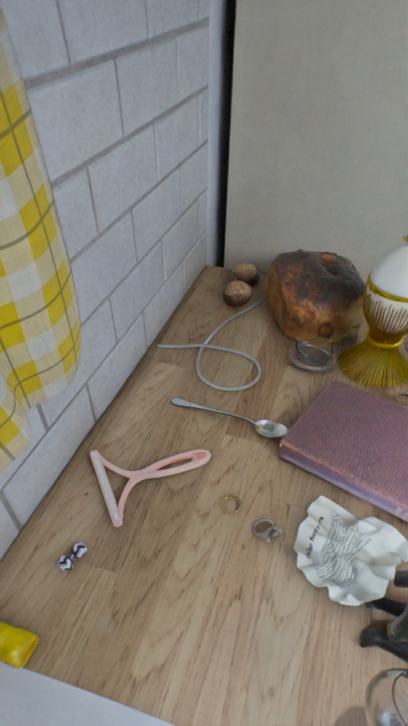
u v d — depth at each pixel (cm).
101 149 44.0
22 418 30.3
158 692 37.6
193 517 48.7
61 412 49.1
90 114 41.0
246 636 40.5
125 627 40.9
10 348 28.6
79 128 40.0
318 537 46.0
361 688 38.1
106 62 41.8
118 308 55.4
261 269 91.0
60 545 46.3
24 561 45.1
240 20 65.4
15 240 24.7
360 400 57.6
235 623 41.3
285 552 46.1
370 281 56.5
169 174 61.1
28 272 26.4
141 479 51.4
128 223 52.8
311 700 37.4
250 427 57.9
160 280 66.4
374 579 42.7
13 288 26.2
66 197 40.6
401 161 71.5
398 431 54.0
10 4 30.8
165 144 57.2
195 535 47.3
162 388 62.7
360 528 47.0
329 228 81.7
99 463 52.2
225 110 77.6
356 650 40.0
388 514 49.4
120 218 51.2
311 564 45.1
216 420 58.6
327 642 40.3
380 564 45.1
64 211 40.8
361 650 40.0
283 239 85.5
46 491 49.8
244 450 55.2
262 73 68.7
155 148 55.3
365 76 65.6
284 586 43.7
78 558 45.4
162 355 67.8
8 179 23.0
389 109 67.4
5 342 28.1
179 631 40.7
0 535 43.5
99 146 43.6
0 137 22.0
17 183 23.7
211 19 63.1
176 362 66.7
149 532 47.4
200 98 64.5
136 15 44.6
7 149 22.6
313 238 83.8
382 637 39.1
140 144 51.1
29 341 29.1
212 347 68.5
